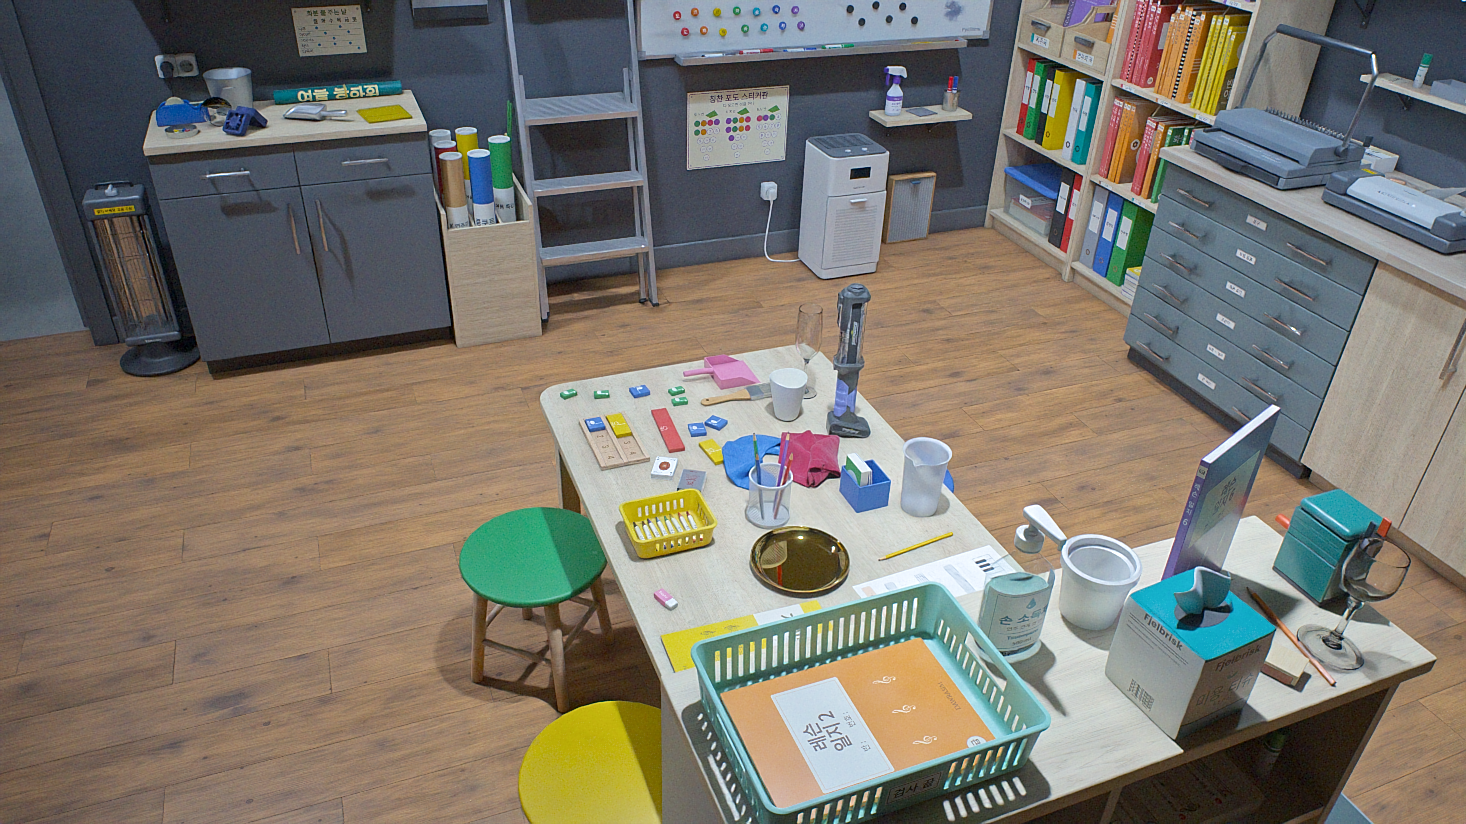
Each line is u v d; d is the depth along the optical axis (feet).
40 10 9.947
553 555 7.302
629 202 13.294
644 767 5.802
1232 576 4.489
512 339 12.146
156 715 7.331
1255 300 10.208
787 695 3.794
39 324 12.123
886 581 6.054
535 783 5.687
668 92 12.737
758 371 8.068
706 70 12.773
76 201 10.917
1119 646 3.864
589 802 5.596
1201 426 11.025
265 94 11.076
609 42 12.158
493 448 10.269
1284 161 9.887
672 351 12.039
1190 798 4.419
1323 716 4.452
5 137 17.711
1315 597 4.334
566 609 8.385
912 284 13.781
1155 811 4.359
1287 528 4.531
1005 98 14.604
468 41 11.571
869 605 3.952
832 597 5.927
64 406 10.660
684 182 13.437
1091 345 12.492
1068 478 10.144
